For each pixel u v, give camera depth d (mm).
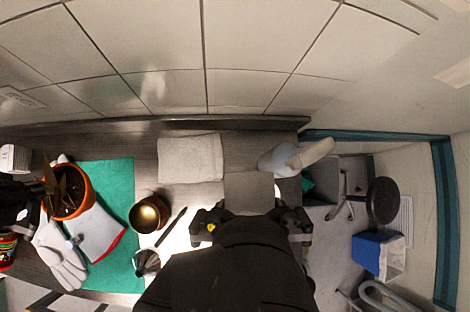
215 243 131
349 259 1379
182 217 513
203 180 479
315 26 179
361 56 220
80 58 206
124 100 361
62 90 279
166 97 366
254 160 562
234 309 55
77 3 123
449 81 234
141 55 226
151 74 277
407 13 127
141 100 376
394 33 161
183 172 470
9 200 121
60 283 400
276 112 472
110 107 389
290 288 69
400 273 942
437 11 115
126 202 505
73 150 520
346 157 1567
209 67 271
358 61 233
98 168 516
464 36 131
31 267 416
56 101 317
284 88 340
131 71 261
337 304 1280
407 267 946
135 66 249
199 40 209
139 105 395
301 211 204
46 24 133
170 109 432
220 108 440
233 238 121
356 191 1500
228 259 90
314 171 1210
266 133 581
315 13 160
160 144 485
